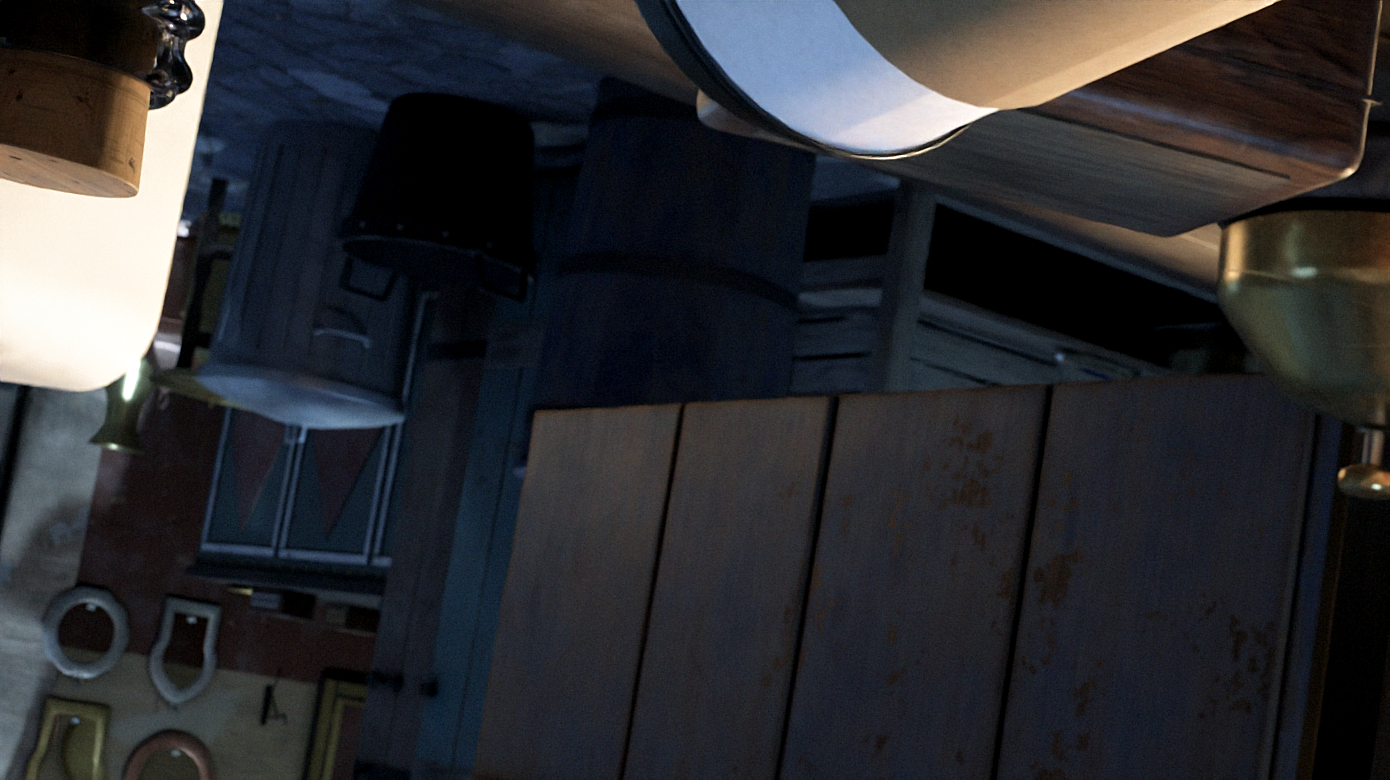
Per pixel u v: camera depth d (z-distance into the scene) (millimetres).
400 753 4483
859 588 792
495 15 479
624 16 465
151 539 7187
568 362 3603
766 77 266
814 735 796
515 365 4385
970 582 743
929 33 249
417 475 4661
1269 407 648
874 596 784
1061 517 712
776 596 832
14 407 7079
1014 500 733
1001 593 729
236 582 5889
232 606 7342
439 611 4473
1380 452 475
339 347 4316
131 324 1191
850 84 263
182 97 1209
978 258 4585
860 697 779
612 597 930
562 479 985
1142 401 692
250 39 3895
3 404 6870
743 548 856
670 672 881
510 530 4283
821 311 4325
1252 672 633
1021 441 736
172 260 5643
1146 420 689
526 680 975
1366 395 463
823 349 4308
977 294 4777
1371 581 713
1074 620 698
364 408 4358
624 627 917
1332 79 345
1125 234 572
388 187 3995
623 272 3580
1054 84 259
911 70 256
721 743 842
